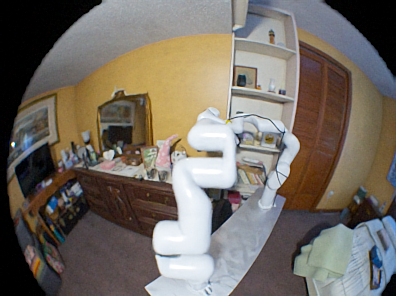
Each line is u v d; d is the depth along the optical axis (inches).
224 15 13.87
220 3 8.81
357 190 52.90
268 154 53.52
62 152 37.62
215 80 33.67
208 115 22.24
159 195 36.47
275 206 37.05
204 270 11.55
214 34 24.45
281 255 43.85
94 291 18.05
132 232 49.42
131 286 27.60
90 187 41.73
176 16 13.34
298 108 42.56
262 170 54.65
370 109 25.52
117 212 46.78
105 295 19.38
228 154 13.24
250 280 35.42
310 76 33.25
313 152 50.13
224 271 20.73
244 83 33.80
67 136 40.39
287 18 15.42
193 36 25.25
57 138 32.03
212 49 27.89
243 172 54.12
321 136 45.92
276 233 54.96
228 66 30.69
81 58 13.07
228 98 36.23
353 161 45.11
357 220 43.06
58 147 34.62
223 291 16.90
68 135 41.05
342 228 24.42
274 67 34.66
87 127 46.23
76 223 41.15
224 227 31.05
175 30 20.78
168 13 11.28
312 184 58.56
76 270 20.60
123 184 36.37
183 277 11.20
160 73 33.32
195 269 11.46
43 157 20.48
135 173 38.43
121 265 33.77
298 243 48.14
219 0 7.65
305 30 18.49
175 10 10.54
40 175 19.02
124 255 38.17
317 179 56.59
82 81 31.44
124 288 25.77
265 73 36.85
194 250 11.19
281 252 45.21
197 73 32.92
